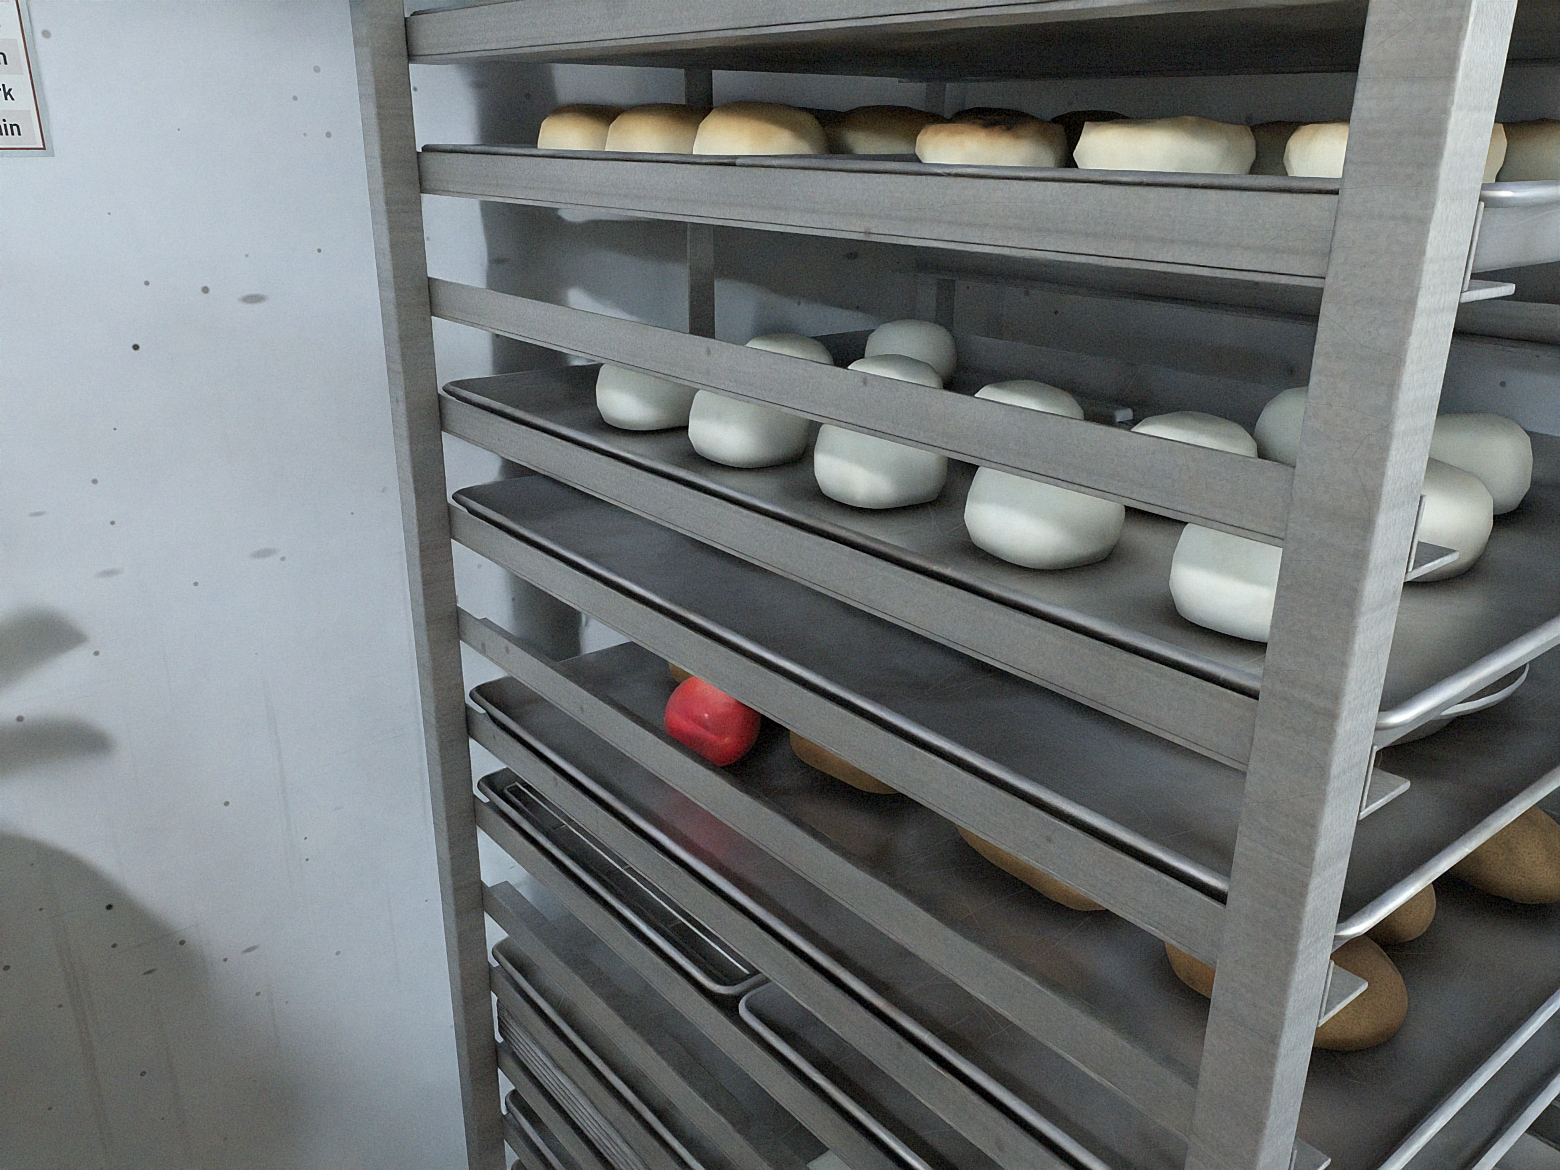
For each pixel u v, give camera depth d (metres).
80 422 0.779
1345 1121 0.559
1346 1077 0.585
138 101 0.751
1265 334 0.939
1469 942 0.683
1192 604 0.495
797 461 0.749
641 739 0.708
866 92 1.098
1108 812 0.515
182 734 0.874
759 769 0.861
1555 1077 0.658
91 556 0.804
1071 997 0.523
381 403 0.898
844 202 0.485
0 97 0.706
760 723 0.853
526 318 0.707
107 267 0.765
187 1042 0.941
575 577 0.728
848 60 0.751
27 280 0.740
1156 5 0.373
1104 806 0.519
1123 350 1.040
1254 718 0.391
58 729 0.821
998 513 0.565
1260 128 0.562
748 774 0.854
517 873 1.094
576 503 0.923
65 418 0.773
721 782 0.650
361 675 0.948
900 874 0.741
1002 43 0.590
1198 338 0.983
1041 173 0.419
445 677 0.886
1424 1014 0.627
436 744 0.899
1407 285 0.303
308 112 0.813
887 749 0.537
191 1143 0.967
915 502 0.655
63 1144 0.902
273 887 0.950
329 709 0.939
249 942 0.950
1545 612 0.523
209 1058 0.956
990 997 0.519
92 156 0.743
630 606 0.685
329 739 0.946
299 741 0.931
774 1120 0.861
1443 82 0.287
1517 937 0.688
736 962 0.753
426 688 0.890
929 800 0.523
